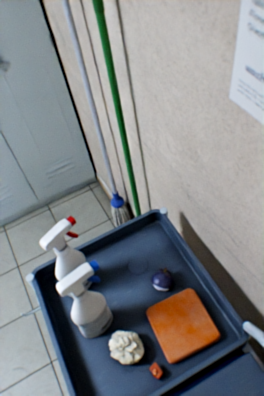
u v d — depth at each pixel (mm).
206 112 724
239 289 1002
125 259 1071
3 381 1722
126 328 943
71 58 1576
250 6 490
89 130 1959
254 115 587
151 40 803
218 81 638
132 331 936
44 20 1617
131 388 853
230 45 566
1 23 1541
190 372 814
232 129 666
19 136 1930
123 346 868
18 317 1916
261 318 954
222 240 950
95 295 844
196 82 708
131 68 987
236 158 699
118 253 1087
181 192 1068
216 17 566
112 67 973
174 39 711
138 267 1049
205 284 986
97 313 858
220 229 929
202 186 907
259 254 796
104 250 1100
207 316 917
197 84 707
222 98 651
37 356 1776
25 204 2262
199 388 805
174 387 807
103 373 881
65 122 2010
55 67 1781
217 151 755
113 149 1636
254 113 584
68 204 2367
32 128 1936
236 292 1034
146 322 946
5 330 1879
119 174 1766
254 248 805
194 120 786
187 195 1034
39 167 2127
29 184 2174
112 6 916
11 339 1845
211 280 944
